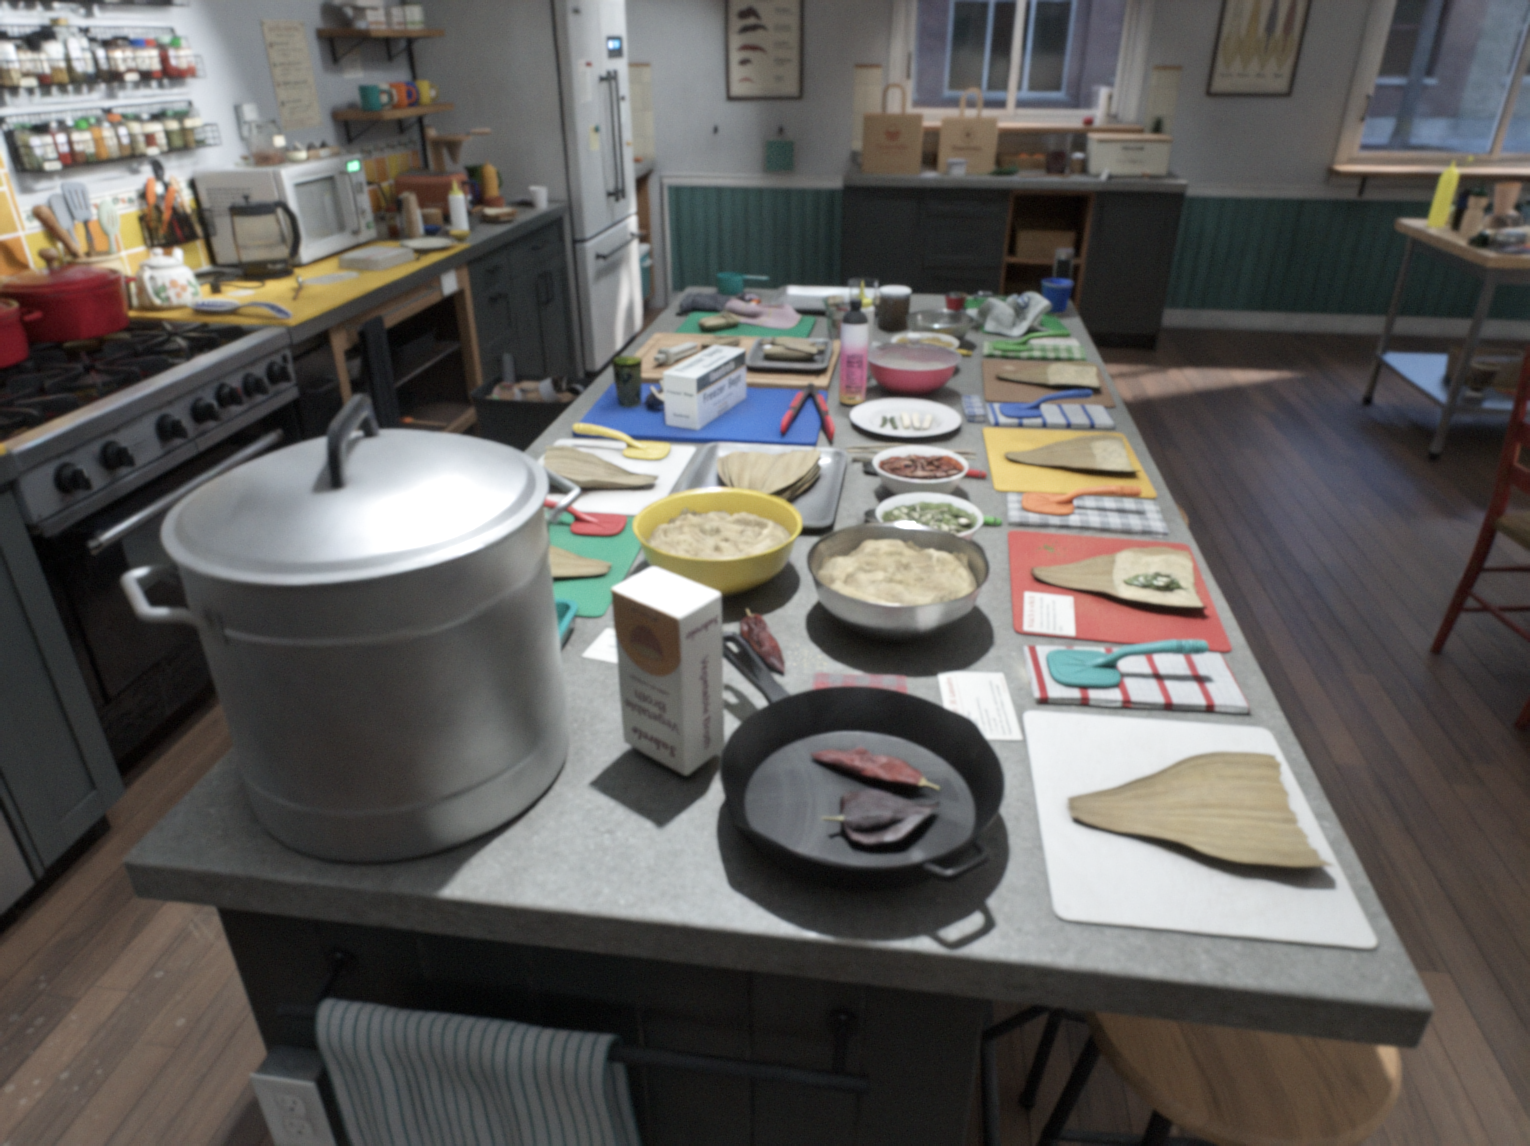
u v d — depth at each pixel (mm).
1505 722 2670
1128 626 1271
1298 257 6026
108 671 2243
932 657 1214
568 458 1723
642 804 981
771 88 6016
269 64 3590
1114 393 2115
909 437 1881
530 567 896
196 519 831
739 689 1154
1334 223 5914
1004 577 1394
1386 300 6066
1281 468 4242
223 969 1957
